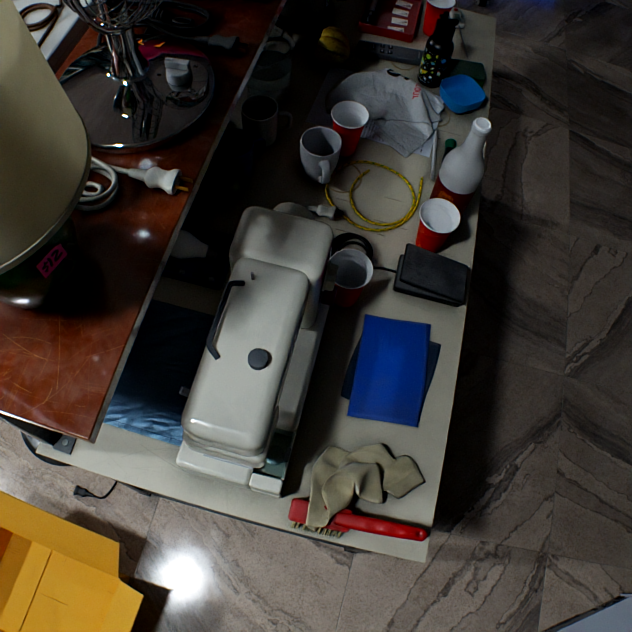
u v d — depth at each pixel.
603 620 1.407
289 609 1.472
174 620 1.438
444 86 1.294
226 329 0.708
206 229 1.067
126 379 0.960
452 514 1.611
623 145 2.320
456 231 1.139
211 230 1.067
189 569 1.501
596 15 2.750
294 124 1.236
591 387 1.812
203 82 0.632
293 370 0.900
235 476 0.822
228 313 0.717
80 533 1.335
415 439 0.949
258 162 1.182
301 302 0.741
